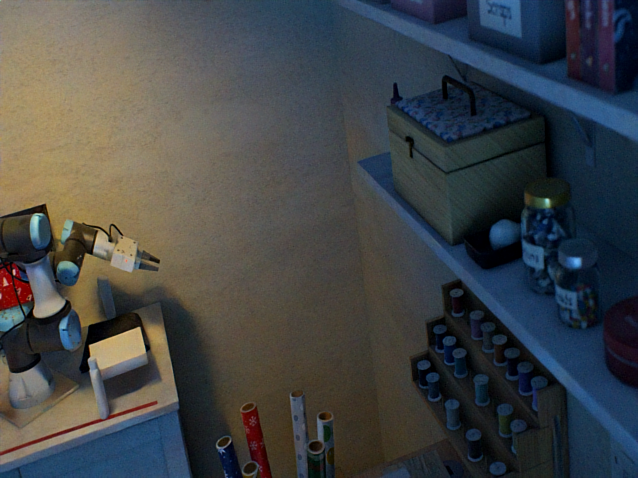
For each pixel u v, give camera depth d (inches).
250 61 101.71
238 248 107.61
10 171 96.82
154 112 99.91
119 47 96.78
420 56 75.99
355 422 119.85
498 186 53.82
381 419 119.82
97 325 99.44
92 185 100.02
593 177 51.09
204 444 113.60
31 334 86.53
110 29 95.97
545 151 54.21
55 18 93.93
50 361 97.36
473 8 44.04
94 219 101.15
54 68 95.29
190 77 100.08
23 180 97.51
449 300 76.12
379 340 111.84
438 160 53.25
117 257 92.48
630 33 32.49
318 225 110.07
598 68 33.89
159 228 103.83
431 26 49.70
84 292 103.16
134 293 105.08
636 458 35.49
